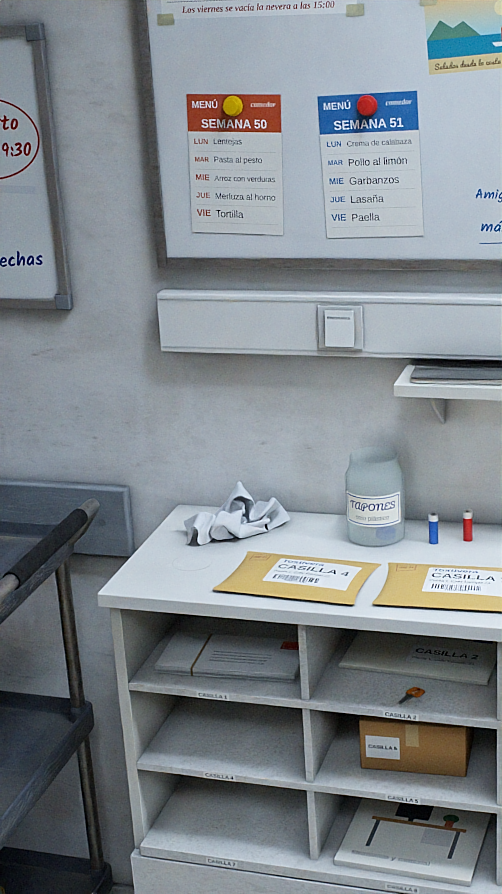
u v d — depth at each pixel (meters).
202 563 2.098
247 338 2.155
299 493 2.257
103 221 2.195
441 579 1.962
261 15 1.995
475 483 2.159
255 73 2.027
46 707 2.455
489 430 2.122
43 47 2.114
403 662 2.091
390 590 1.950
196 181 2.111
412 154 1.998
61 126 2.160
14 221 2.230
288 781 2.069
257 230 2.109
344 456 2.210
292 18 1.983
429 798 2.005
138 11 2.042
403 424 2.161
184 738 2.200
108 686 2.509
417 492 2.194
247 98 2.043
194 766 2.122
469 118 1.957
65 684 2.537
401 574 1.996
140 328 2.240
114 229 2.194
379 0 1.938
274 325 2.134
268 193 2.084
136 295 2.222
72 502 2.369
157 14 2.039
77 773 2.602
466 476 2.160
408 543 2.121
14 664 2.557
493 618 1.870
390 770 2.077
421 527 2.176
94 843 2.498
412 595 1.928
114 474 2.350
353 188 2.042
